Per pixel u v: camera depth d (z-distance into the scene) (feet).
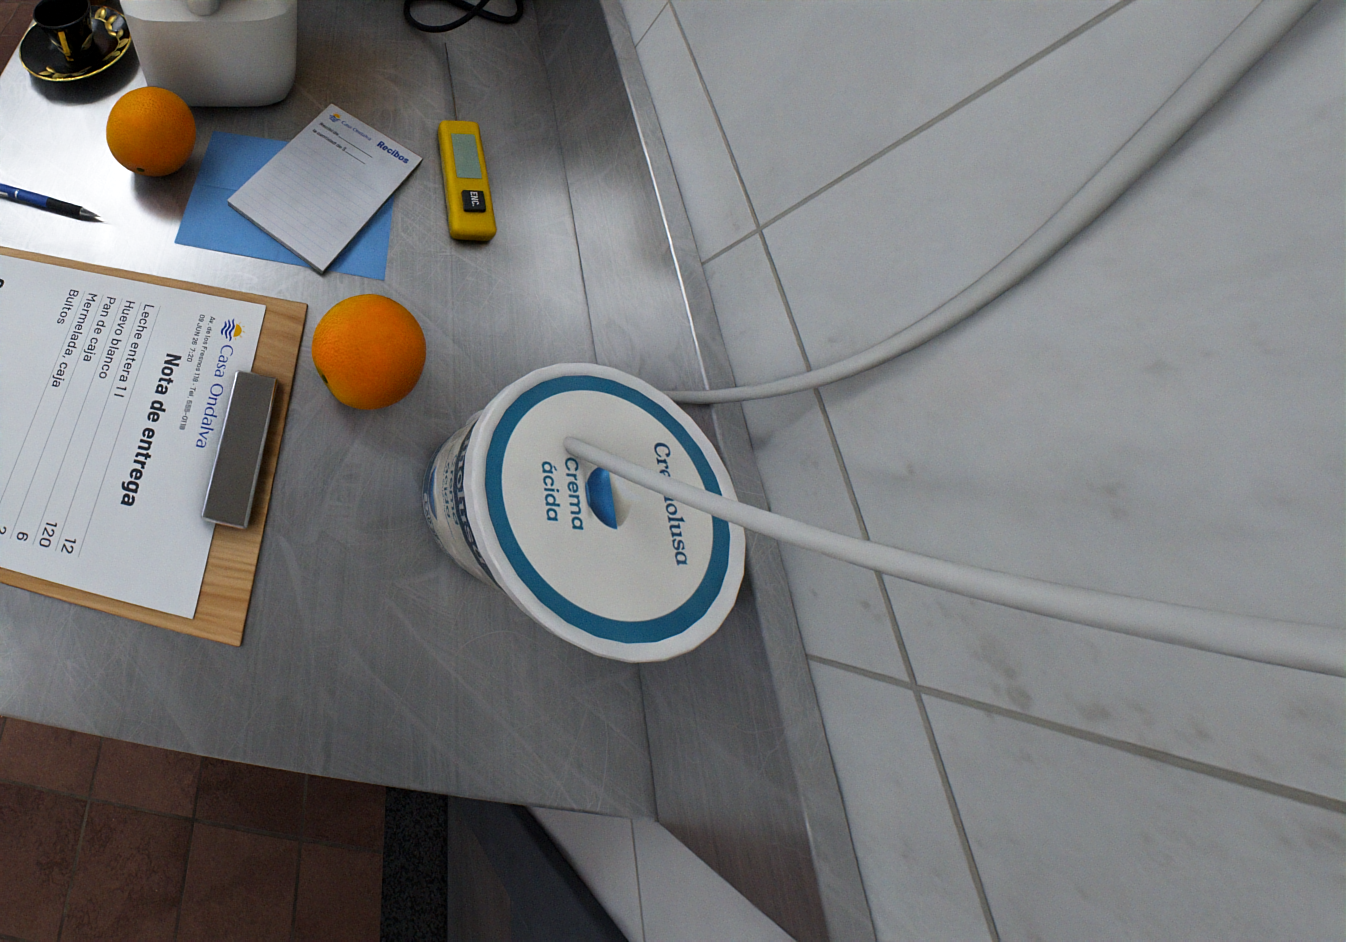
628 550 0.629
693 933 0.758
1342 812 0.291
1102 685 0.401
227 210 1.401
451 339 1.221
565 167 1.460
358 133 1.495
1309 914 0.295
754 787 0.644
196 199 1.419
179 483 1.056
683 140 1.049
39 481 1.057
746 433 0.798
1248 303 0.355
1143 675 0.380
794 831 0.583
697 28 1.033
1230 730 0.337
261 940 2.498
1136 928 0.361
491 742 0.856
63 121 1.569
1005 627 0.469
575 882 1.030
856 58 0.690
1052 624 0.437
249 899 2.576
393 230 1.369
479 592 0.969
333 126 1.508
